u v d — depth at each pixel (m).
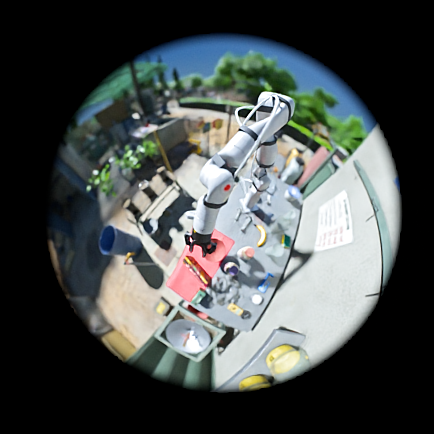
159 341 0.405
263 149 0.359
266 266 0.667
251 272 0.646
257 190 0.606
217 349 0.545
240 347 0.415
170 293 1.161
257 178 0.539
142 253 1.355
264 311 0.586
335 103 2.786
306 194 1.085
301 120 5.127
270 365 0.113
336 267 0.305
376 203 0.170
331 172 0.672
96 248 1.193
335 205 0.498
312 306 0.293
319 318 0.210
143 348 0.247
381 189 0.145
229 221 0.797
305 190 1.155
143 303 1.005
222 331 0.465
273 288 0.597
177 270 0.612
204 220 0.299
